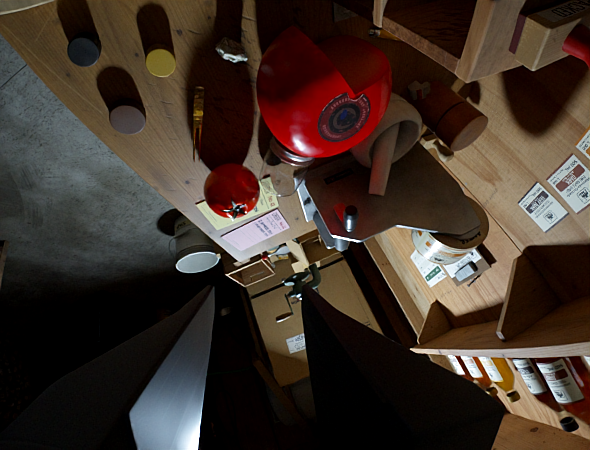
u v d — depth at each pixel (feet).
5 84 2.303
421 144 1.591
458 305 2.787
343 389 0.193
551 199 1.236
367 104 0.788
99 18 0.602
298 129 0.798
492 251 1.913
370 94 0.760
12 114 2.645
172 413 0.175
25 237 4.399
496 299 2.064
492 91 1.336
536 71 1.016
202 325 0.272
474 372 2.009
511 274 1.564
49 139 3.220
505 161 1.468
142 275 7.408
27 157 3.237
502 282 1.915
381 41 1.018
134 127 0.892
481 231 1.279
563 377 1.003
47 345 8.684
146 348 0.178
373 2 0.628
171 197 1.340
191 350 0.231
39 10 0.490
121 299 7.887
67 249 5.227
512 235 1.642
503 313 1.452
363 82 0.751
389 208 1.413
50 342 8.877
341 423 0.193
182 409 0.197
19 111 2.677
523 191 1.418
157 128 0.989
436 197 1.387
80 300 7.199
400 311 6.474
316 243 3.678
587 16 0.284
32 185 3.639
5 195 3.486
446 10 0.547
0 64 2.092
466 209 1.315
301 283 3.714
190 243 5.364
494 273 1.980
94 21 0.602
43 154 3.345
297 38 0.687
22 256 4.750
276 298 6.044
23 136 2.966
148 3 0.632
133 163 1.075
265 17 0.796
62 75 0.677
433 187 1.422
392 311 6.986
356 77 0.772
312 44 0.658
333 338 0.221
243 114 1.093
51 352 8.680
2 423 5.179
